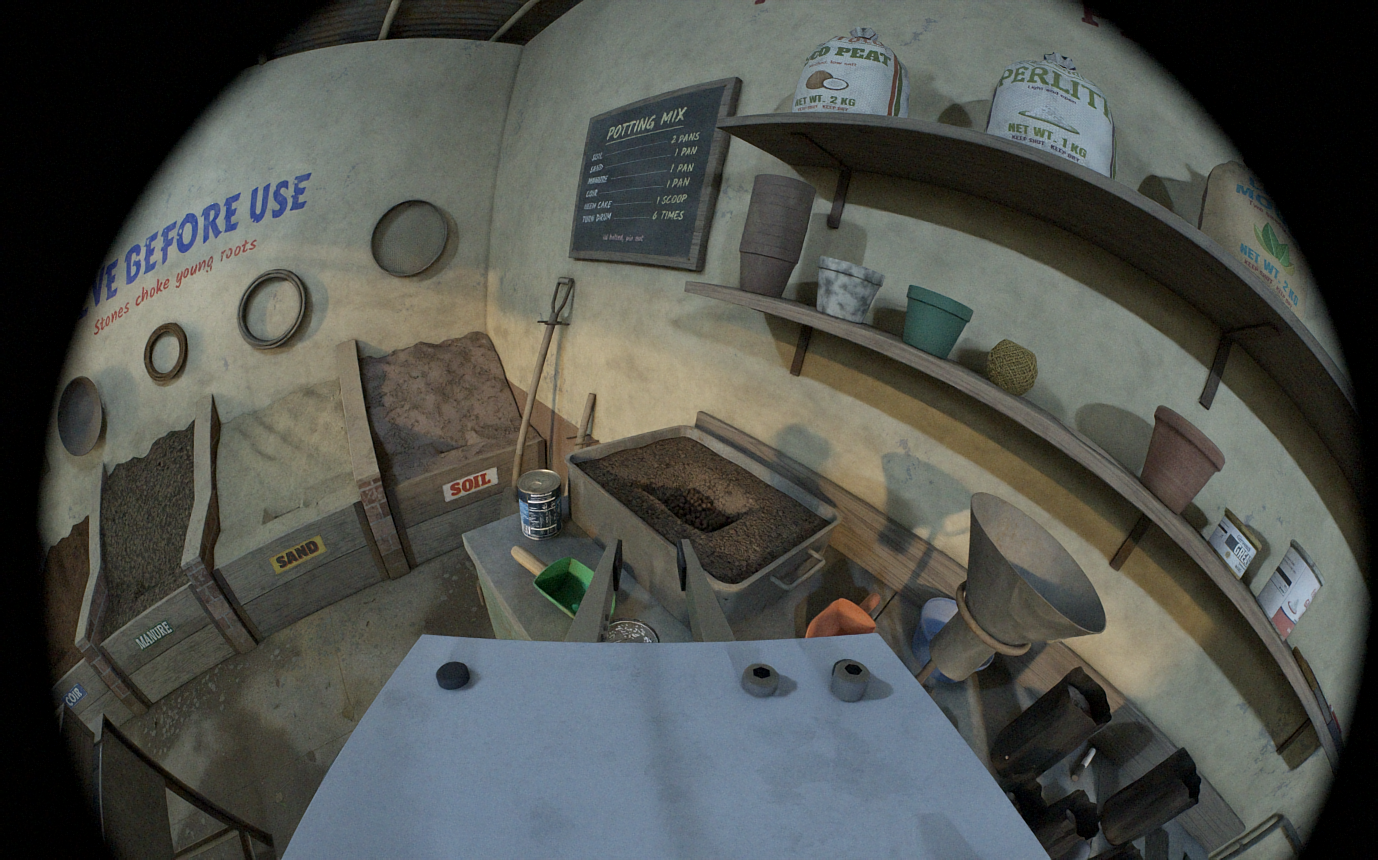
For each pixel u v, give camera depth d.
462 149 1.153
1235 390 0.207
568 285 1.321
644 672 0.067
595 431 1.538
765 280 0.650
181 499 0.750
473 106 0.981
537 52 0.798
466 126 1.057
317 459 1.302
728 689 0.064
